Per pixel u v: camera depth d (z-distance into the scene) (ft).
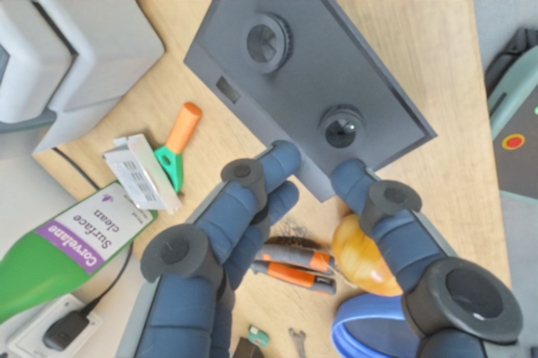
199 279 0.175
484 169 0.530
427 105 0.498
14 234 1.145
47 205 1.276
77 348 1.136
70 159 1.086
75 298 1.179
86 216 0.870
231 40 0.420
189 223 0.204
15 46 0.352
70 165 1.154
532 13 2.241
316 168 0.511
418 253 0.210
